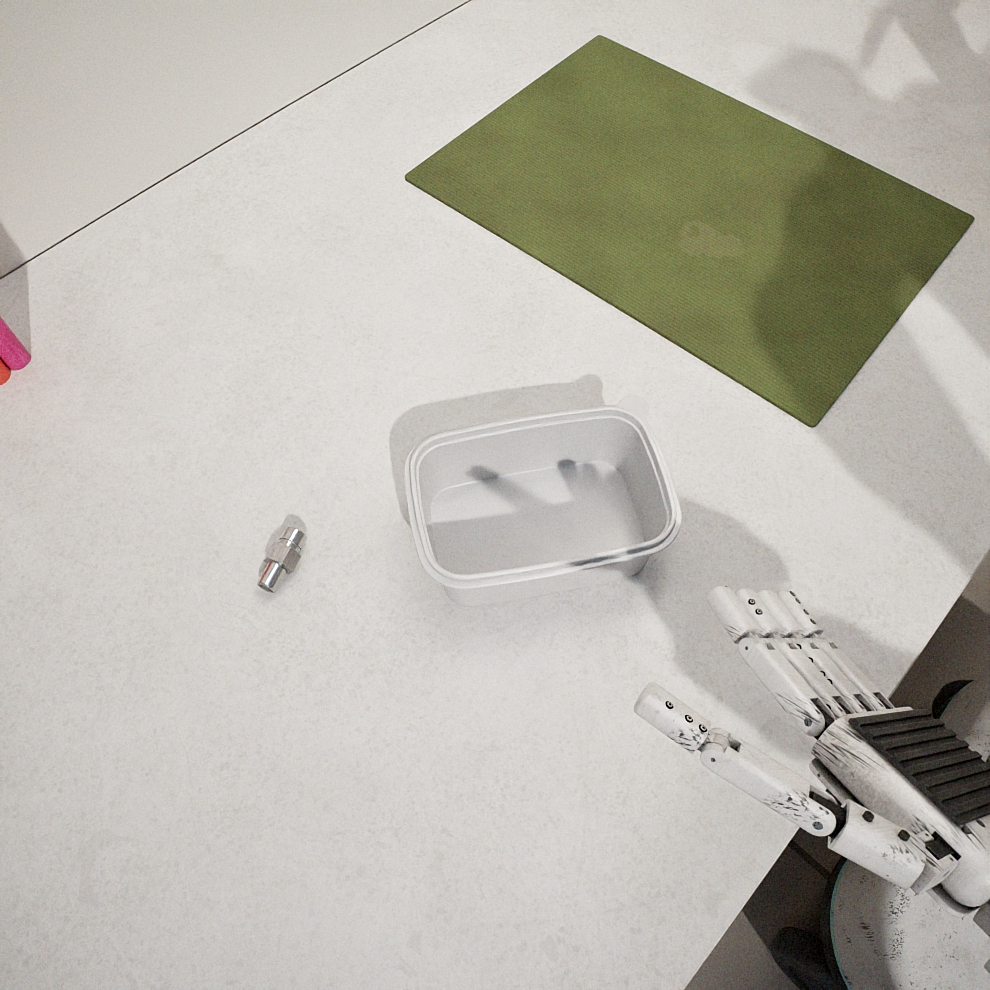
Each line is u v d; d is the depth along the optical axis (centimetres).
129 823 51.3
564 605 58.8
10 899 48.9
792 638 41.1
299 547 59.8
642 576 60.0
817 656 40.2
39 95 67.2
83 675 56.1
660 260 75.5
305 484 63.8
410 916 48.8
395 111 87.0
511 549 61.0
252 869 50.0
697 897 49.3
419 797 52.2
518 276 74.9
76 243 77.0
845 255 76.1
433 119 86.3
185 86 76.9
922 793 31.8
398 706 55.2
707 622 58.2
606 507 62.8
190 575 59.9
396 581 59.7
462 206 79.0
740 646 38.9
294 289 74.0
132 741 53.8
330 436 66.0
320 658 56.8
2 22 61.6
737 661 56.8
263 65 82.0
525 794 52.3
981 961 77.6
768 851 50.6
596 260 75.5
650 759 53.5
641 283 74.1
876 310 72.7
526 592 57.8
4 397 67.9
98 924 48.3
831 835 30.2
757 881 49.8
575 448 62.7
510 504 62.9
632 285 73.9
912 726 36.0
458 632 57.8
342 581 59.7
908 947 78.3
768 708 55.2
